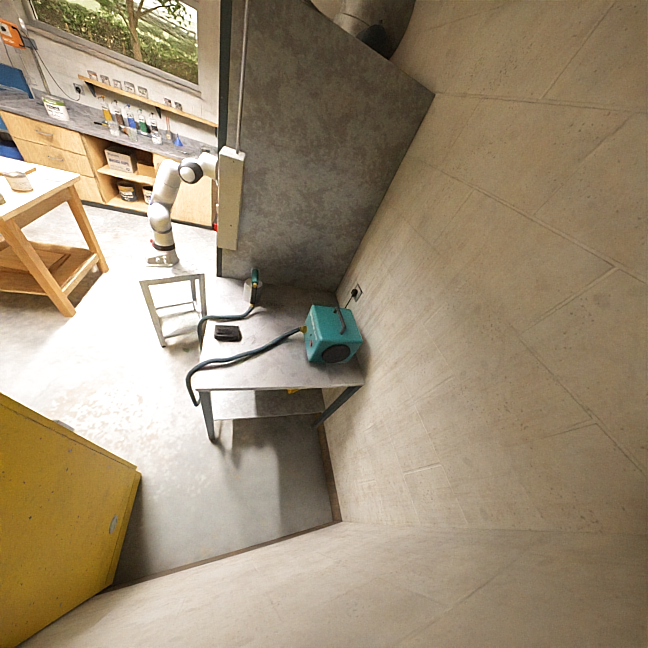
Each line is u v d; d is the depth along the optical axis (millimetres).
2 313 1446
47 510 549
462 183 704
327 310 1108
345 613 352
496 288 588
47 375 1315
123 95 2245
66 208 2376
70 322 1581
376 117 851
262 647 313
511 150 566
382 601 360
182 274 1371
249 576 655
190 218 2868
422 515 742
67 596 631
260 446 1505
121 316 1765
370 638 281
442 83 801
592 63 422
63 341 1478
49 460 550
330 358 1057
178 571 912
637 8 367
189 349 1796
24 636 488
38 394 1238
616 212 387
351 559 600
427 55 883
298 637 318
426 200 850
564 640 204
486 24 644
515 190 554
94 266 1993
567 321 444
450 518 646
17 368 1279
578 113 441
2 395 424
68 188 1448
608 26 401
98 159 2292
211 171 1081
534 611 250
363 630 300
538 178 507
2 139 2271
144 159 2698
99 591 804
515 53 563
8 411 436
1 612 433
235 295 1243
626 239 374
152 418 1380
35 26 1831
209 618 439
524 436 498
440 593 339
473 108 676
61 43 1896
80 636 471
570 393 431
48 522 553
